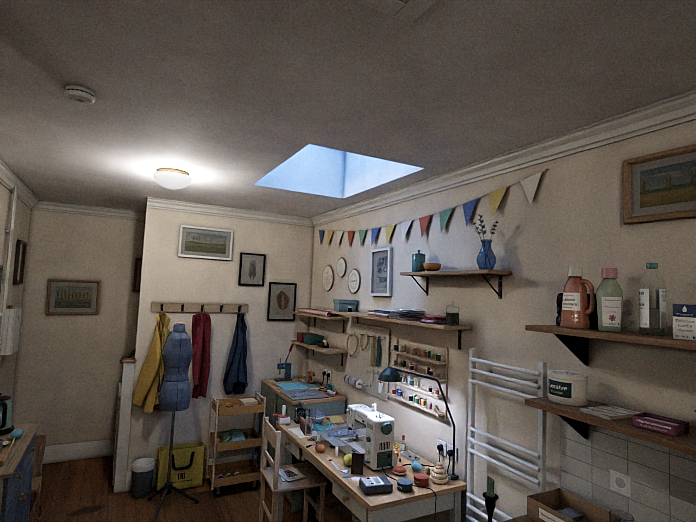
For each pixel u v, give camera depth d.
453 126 2.009
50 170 3.124
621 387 1.796
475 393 2.508
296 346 4.629
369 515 2.241
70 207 4.480
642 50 1.344
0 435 2.689
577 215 2.024
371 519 2.222
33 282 4.338
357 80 1.609
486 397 2.433
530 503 1.848
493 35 1.298
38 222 4.381
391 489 2.336
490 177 2.524
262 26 1.300
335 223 4.316
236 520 3.403
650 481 1.669
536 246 2.212
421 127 2.036
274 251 4.563
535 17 1.207
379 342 3.416
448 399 2.703
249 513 3.517
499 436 2.333
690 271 1.608
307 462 3.470
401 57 1.440
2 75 1.684
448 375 2.719
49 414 4.350
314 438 3.138
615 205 1.871
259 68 1.550
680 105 1.635
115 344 4.652
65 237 4.484
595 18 1.201
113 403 4.618
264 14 1.243
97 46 1.448
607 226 1.895
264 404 3.977
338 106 1.842
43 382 4.339
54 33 1.382
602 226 1.915
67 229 4.495
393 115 1.912
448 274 2.568
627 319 1.794
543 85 1.589
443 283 2.822
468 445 2.426
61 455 4.367
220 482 3.751
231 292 4.331
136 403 3.806
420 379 2.961
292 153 2.506
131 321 4.735
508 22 1.234
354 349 3.761
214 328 4.237
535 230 2.224
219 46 1.418
